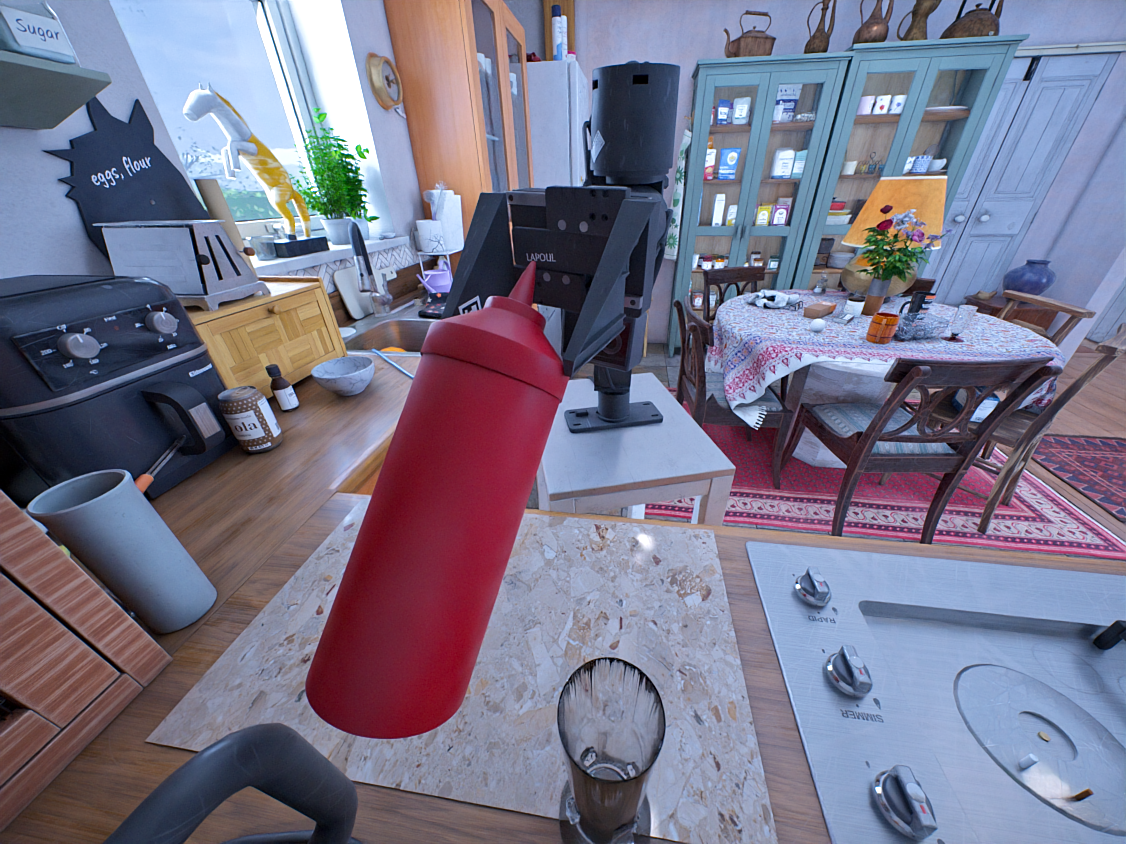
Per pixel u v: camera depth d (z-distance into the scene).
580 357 0.210
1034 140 2.748
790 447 1.928
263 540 0.543
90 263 0.776
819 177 2.728
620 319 0.237
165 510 0.597
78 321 0.518
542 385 0.191
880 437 1.418
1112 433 2.376
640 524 0.558
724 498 0.668
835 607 0.442
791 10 2.579
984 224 3.023
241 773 0.172
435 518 0.173
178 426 0.641
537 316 0.210
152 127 0.854
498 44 1.919
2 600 0.291
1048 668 0.404
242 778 0.172
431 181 1.884
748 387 1.792
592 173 0.338
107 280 0.590
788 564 0.493
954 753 0.345
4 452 0.518
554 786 0.314
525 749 0.335
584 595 0.462
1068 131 2.699
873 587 0.463
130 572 0.383
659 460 0.655
